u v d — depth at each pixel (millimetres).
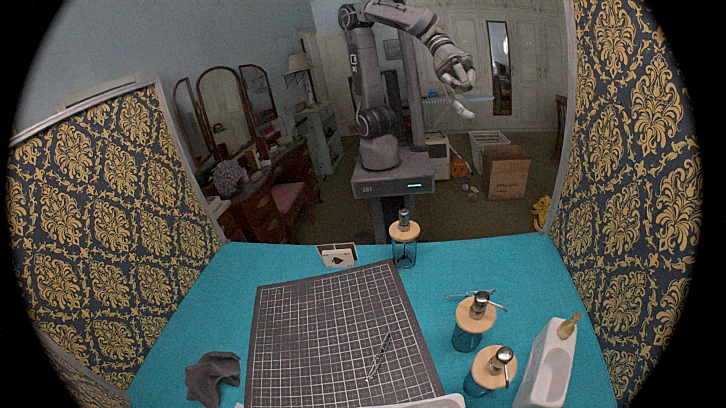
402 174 838
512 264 584
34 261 189
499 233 1704
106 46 633
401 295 600
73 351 221
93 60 582
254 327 569
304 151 2190
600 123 328
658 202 177
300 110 2855
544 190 1999
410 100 894
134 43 809
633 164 240
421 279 634
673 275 125
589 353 276
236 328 570
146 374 394
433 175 808
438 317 517
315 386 410
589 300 361
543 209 1744
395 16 487
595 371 233
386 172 874
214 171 1357
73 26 395
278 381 424
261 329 562
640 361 138
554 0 2015
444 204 2202
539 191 2009
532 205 1867
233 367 454
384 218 1299
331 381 419
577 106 405
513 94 3111
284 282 712
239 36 1788
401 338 489
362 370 434
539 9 2209
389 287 632
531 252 595
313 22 3566
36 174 214
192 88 1351
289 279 724
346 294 638
